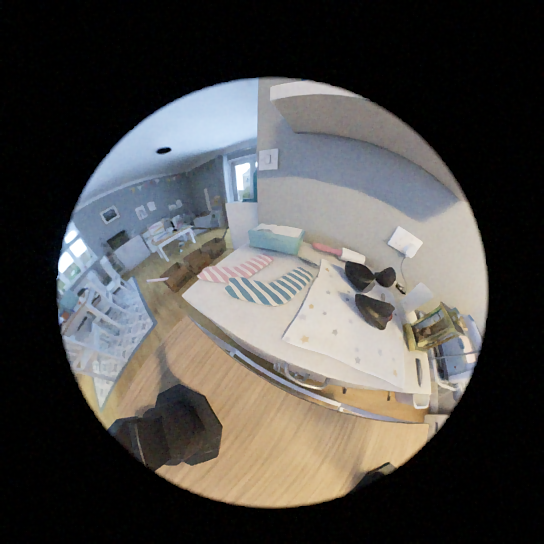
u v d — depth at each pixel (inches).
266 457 3.24
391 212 7.81
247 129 26.90
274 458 3.18
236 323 7.84
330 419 5.40
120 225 42.45
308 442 4.13
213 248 66.14
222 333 38.81
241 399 6.83
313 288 10.23
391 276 10.59
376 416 8.39
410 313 8.42
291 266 12.66
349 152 5.35
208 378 7.66
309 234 16.95
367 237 12.27
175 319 40.08
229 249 81.05
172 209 93.25
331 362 6.08
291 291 9.66
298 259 13.78
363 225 11.45
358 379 5.04
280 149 8.04
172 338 9.57
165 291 50.53
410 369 4.33
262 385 7.83
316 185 10.65
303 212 14.57
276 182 12.33
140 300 44.11
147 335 32.05
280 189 13.04
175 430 2.44
